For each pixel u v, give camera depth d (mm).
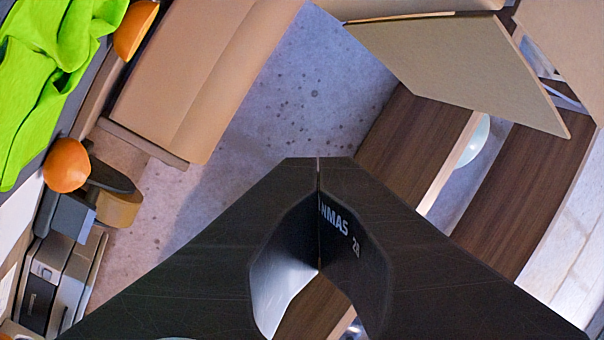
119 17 264
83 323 52
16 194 284
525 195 760
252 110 689
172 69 506
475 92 281
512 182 807
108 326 52
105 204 523
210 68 522
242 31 518
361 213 84
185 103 525
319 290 653
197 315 56
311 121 728
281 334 682
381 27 299
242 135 699
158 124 521
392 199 89
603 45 185
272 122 707
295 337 642
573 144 693
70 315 464
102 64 425
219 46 516
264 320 78
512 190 798
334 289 620
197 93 527
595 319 1485
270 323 82
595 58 186
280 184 97
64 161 339
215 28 506
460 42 227
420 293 60
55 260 458
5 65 131
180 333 53
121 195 542
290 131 722
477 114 536
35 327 450
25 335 384
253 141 708
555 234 1085
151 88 506
